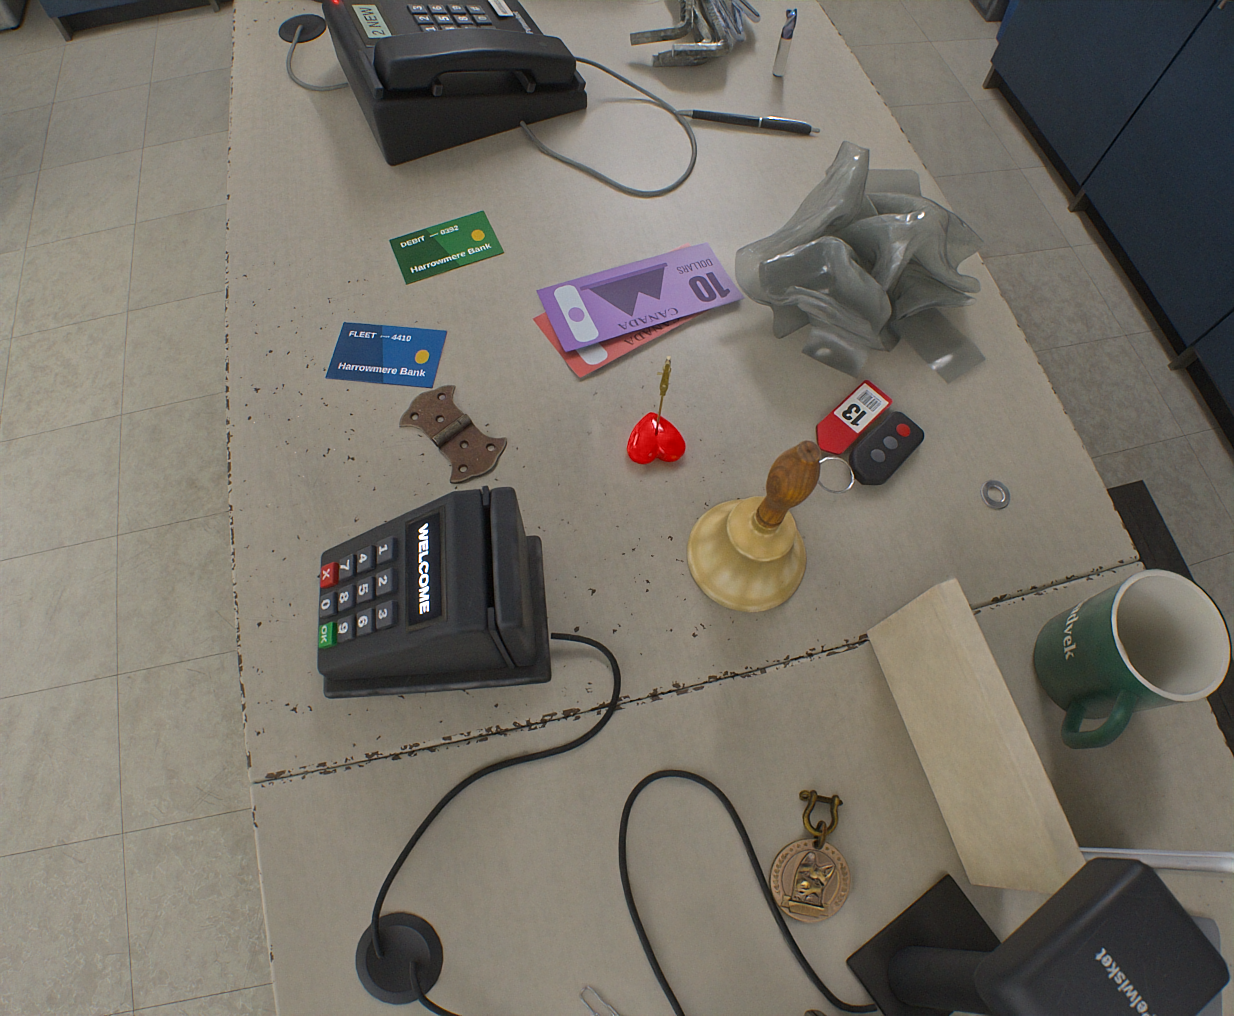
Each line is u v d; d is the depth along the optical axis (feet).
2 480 5.013
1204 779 1.538
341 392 1.848
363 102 2.104
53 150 6.380
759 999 1.348
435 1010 1.285
